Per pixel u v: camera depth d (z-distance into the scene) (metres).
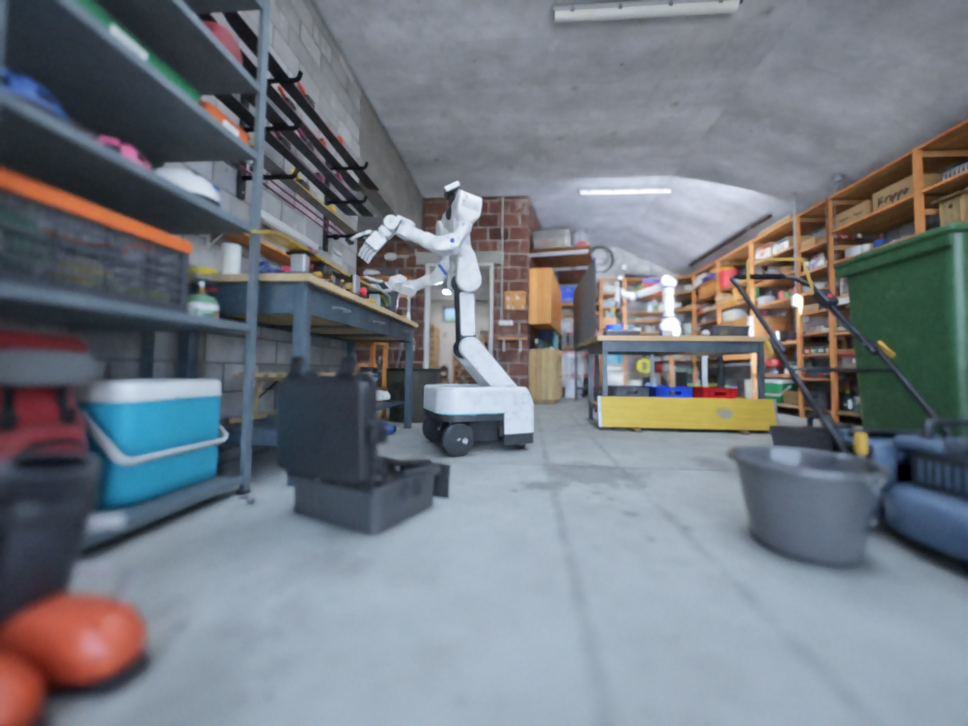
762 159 4.033
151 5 1.125
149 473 1.124
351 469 1.045
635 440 2.636
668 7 2.600
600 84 3.381
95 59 0.993
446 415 2.081
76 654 0.536
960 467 0.946
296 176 1.956
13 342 0.832
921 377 1.415
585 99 3.569
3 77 0.824
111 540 1.027
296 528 1.118
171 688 0.556
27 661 0.534
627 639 0.670
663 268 7.634
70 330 1.240
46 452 0.632
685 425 3.022
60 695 0.542
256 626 0.692
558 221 6.474
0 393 0.830
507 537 1.074
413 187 5.159
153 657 0.615
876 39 2.632
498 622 0.711
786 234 4.770
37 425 0.880
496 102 3.623
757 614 0.744
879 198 3.306
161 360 1.557
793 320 4.991
